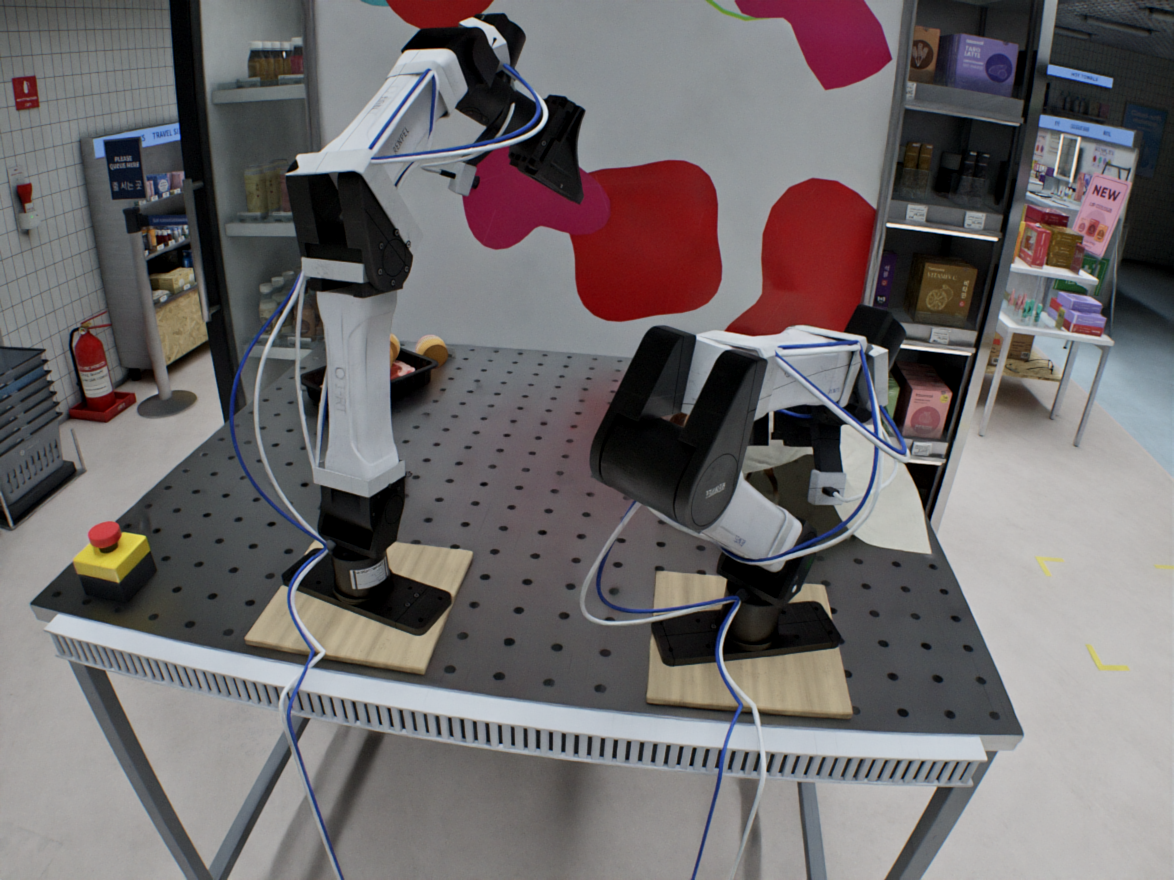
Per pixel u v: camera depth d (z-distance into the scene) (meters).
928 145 1.490
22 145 2.596
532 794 1.588
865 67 1.194
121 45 3.060
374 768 1.625
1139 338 4.945
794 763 0.663
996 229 1.504
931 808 0.757
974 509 2.712
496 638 0.776
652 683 0.711
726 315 1.447
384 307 0.690
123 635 0.739
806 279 1.391
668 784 1.622
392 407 1.270
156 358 3.163
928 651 0.765
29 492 2.460
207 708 1.736
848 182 1.294
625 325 1.484
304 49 1.278
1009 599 2.221
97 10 2.837
